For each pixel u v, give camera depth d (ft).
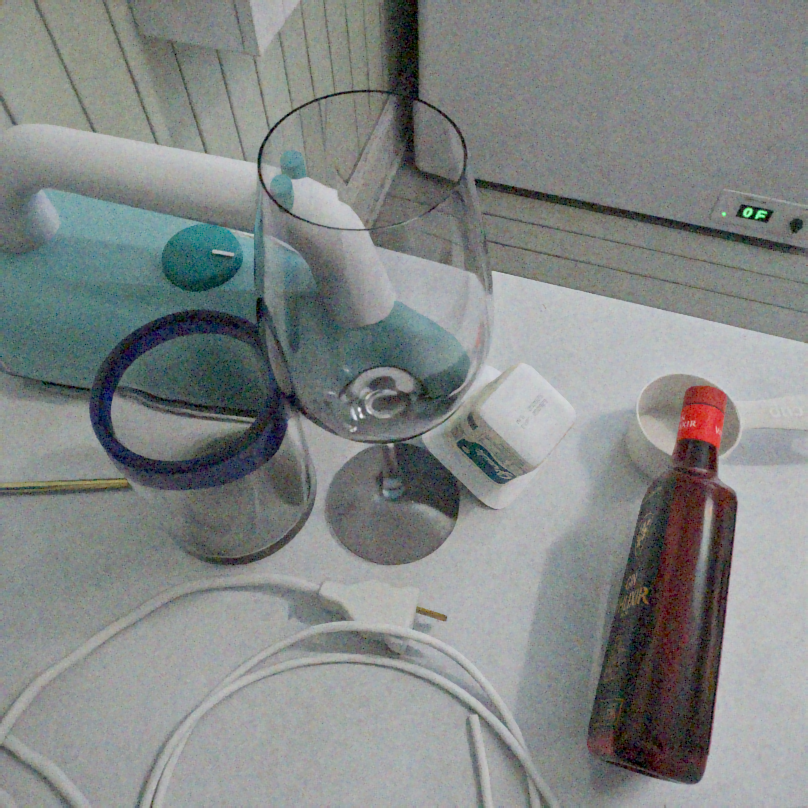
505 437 1.135
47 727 1.102
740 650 1.146
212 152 3.397
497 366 1.434
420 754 1.076
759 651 1.145
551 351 1.450
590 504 1.279
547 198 5.907
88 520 1.277
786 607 1.180
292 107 4.114
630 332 1.472
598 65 4.775
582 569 1.218
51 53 2.302
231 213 1.067
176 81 2.982
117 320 1.244
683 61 4.578
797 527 1.251
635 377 1.415
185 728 1.074
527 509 1.276
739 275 5.454
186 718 1.082
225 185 1.054
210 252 1.235
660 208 5.556
